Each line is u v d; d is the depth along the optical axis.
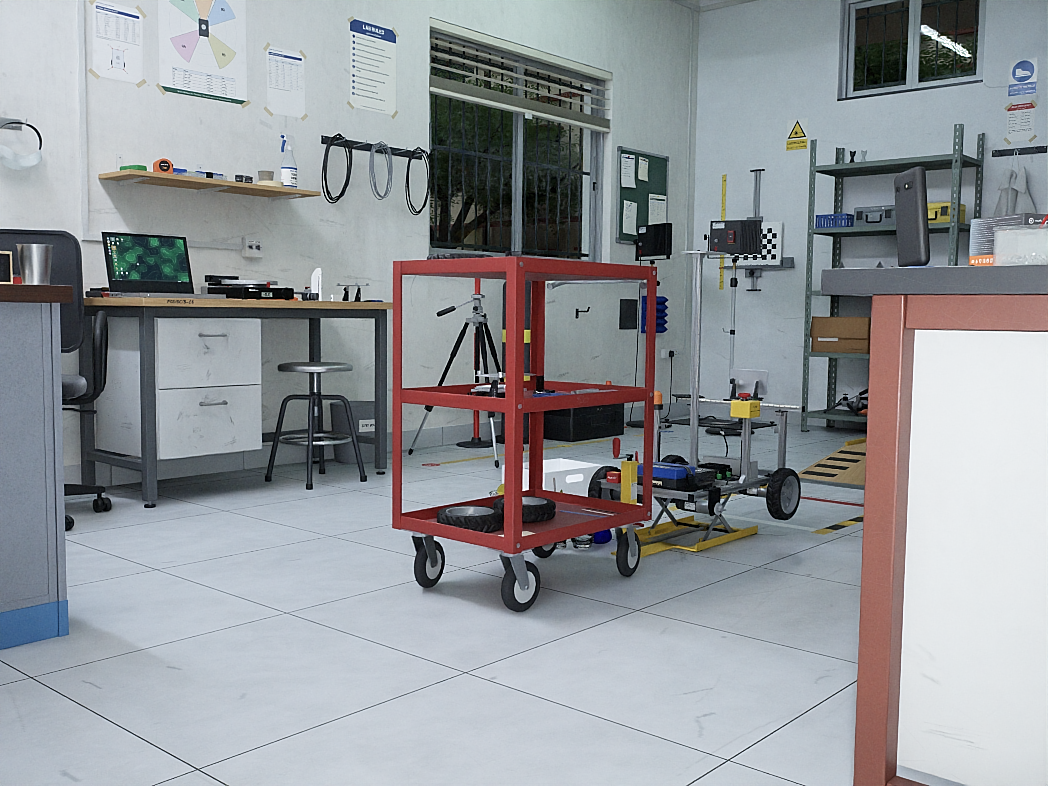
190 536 3.288
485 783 1.590
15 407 2.178
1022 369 1.162
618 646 2.252
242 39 4.547
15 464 2.186
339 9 4.933
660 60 6.953
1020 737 1.184
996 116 6.011
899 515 1.233
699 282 3.280
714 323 7.320
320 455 4.544
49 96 3.937
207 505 3.810
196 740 1.736
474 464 4.913
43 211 3.947
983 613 1.204
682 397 3.636
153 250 3.982
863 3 6.575
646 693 1.975
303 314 4.204
